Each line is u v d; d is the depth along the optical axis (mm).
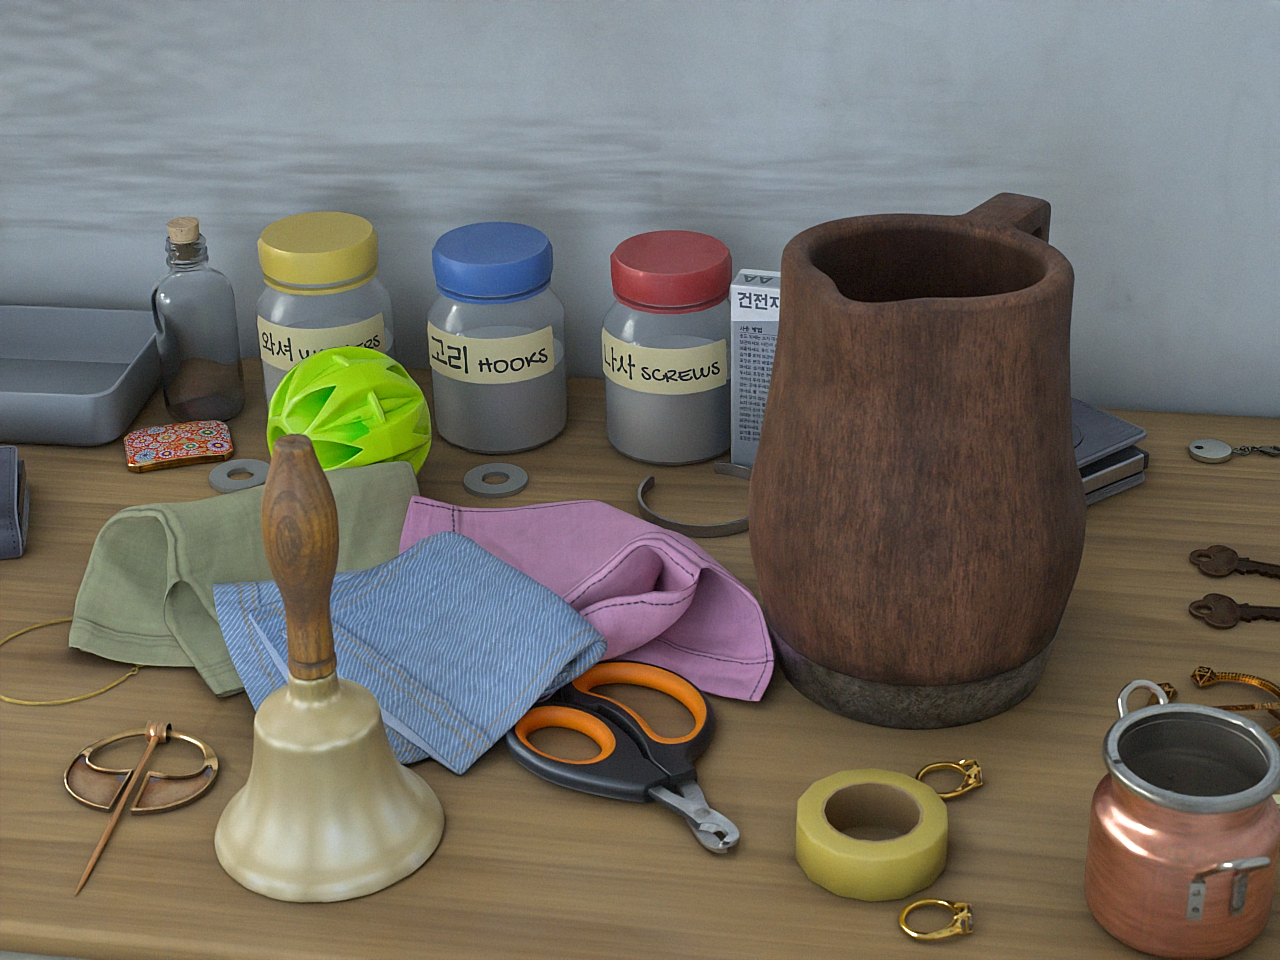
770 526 848
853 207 1081
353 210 1128
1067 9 1018
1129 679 891
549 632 869
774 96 1061
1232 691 882
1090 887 756
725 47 1054
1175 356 1089
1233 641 913
